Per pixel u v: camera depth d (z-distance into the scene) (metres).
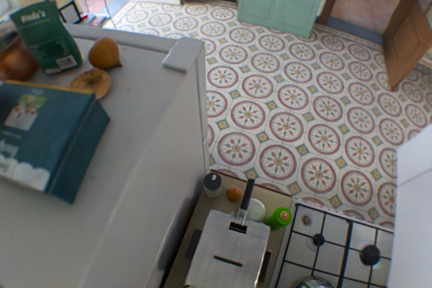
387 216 1.824
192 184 0.897
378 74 2.598
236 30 2.924
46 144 0.307
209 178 0.936
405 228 0.276
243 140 2.190
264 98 2.407
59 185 0.310
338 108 2.350
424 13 1.873
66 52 0.442
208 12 3.127
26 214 0.343
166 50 0.517
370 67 2.650
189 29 2.946
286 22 2.753
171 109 0.451
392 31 2.586
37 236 0.328
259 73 2.567
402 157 0.336
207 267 0.717
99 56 0.430
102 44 0.427
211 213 0.797
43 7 0.359
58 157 0.299
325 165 2.063
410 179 0.300
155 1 3.268
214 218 0.789
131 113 0.430
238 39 2.837
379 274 0.873
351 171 2.030
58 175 0.306
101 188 0.366
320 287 0.738
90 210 0.349
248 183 0.821
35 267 0.305
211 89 2.467
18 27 0.371
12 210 0.346
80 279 0.301
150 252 0.612
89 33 0.557
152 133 0.410
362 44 2.857
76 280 0.300
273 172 2.045
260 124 2.266
